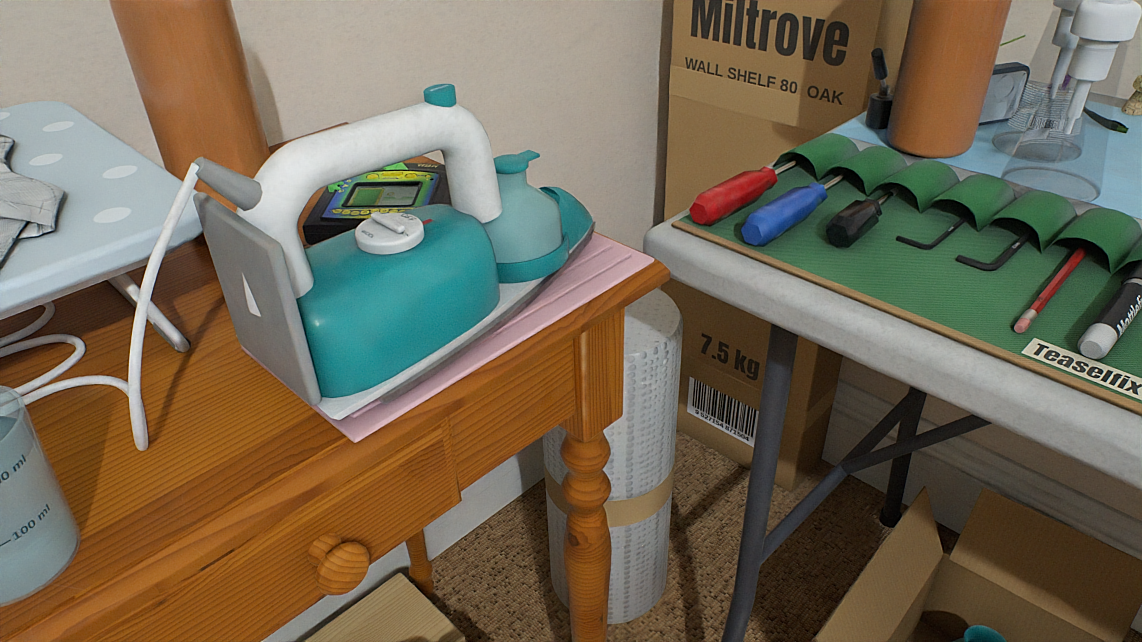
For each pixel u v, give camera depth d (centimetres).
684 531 133.5
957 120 74.1
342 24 85.9
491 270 51.9
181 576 40.7
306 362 43.6
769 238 62.9
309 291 45.3
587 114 118.6
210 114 59.1
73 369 52.4
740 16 106.5
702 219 66.2
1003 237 63.9
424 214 52.6
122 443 46.4
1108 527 113.6
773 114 109.4
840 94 101.7
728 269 62.6
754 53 107.5
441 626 108.8
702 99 116.4
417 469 52.3
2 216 44.7
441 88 48.3
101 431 47.4
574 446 71.0
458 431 56.9
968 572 107.8
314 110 87.4
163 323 50.7
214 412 48.4
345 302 45.1
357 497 49.4
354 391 46.3
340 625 109.5
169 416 48.3
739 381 136.2
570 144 118.5
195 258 64.0
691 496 139.8
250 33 79.4
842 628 91.9
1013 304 56.2
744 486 141.3
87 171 51.9
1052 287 56.5
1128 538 112.1
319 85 86.7
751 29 106.3
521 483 140.2
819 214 68.1
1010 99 82.5
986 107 82.2
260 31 80.0
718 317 133.2
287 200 42.4
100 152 54.4
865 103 100.3
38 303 43.1
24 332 55.4
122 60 72.3
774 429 77.8
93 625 38.2
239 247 42.4
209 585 43.9
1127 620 97.3
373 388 46.7
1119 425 46.6
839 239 62.6
